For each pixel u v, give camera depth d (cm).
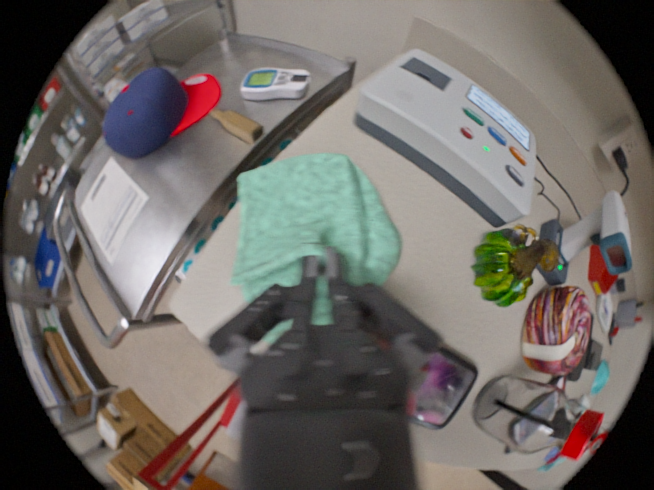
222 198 30.4
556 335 16.6
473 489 81.1
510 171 20.5
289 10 34.3
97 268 24.4
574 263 27.2
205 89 33.7
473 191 23.5
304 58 38.4
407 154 25.9
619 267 11.1
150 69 22.5
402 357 10.5
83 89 49.4
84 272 96.1
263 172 22.9
